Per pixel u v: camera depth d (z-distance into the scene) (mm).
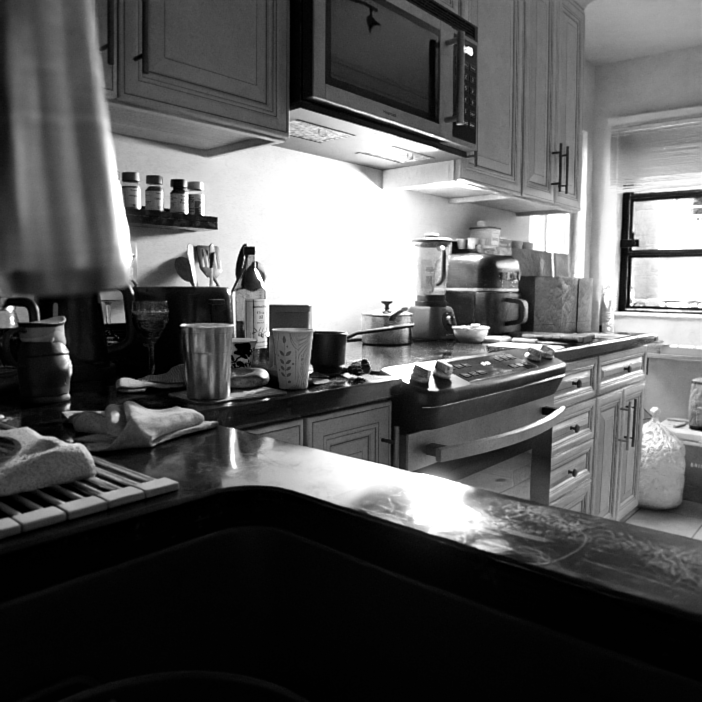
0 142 173
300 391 1148
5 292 183
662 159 3497
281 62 1469
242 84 1395
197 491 581
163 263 1644
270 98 1459
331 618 554
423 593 486
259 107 1436
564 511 533
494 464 1651
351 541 538
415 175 2193
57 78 171
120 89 1176
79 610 486
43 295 179
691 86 3393
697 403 3218
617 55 3550
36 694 433
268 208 1900
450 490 590
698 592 385
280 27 1458
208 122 1356
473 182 2148
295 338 1144
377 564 522
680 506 3158
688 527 2873
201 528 575
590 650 398
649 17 3022
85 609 490
